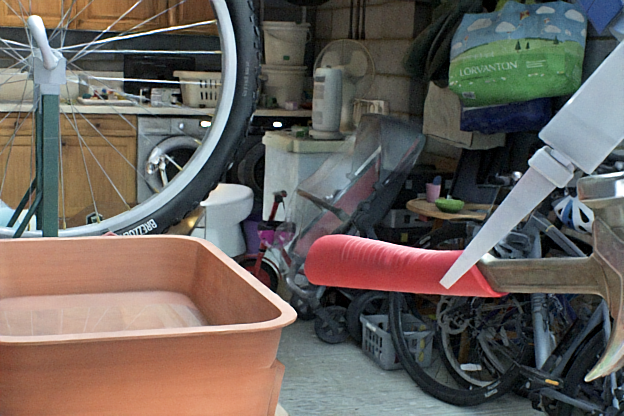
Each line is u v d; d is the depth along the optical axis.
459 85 3.988
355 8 6.494
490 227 0.605
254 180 6.643
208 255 1.272
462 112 4.269
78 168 6.249
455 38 4.099
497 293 0.622
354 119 6.544
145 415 0.924
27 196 1.510
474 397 3.482
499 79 3.906
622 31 0.594
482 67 3.925
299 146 5.007
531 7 3.957
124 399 0.912
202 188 1.518
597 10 0.606
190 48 6.949
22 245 1.285
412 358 3.727
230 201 5.608
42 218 1.407
